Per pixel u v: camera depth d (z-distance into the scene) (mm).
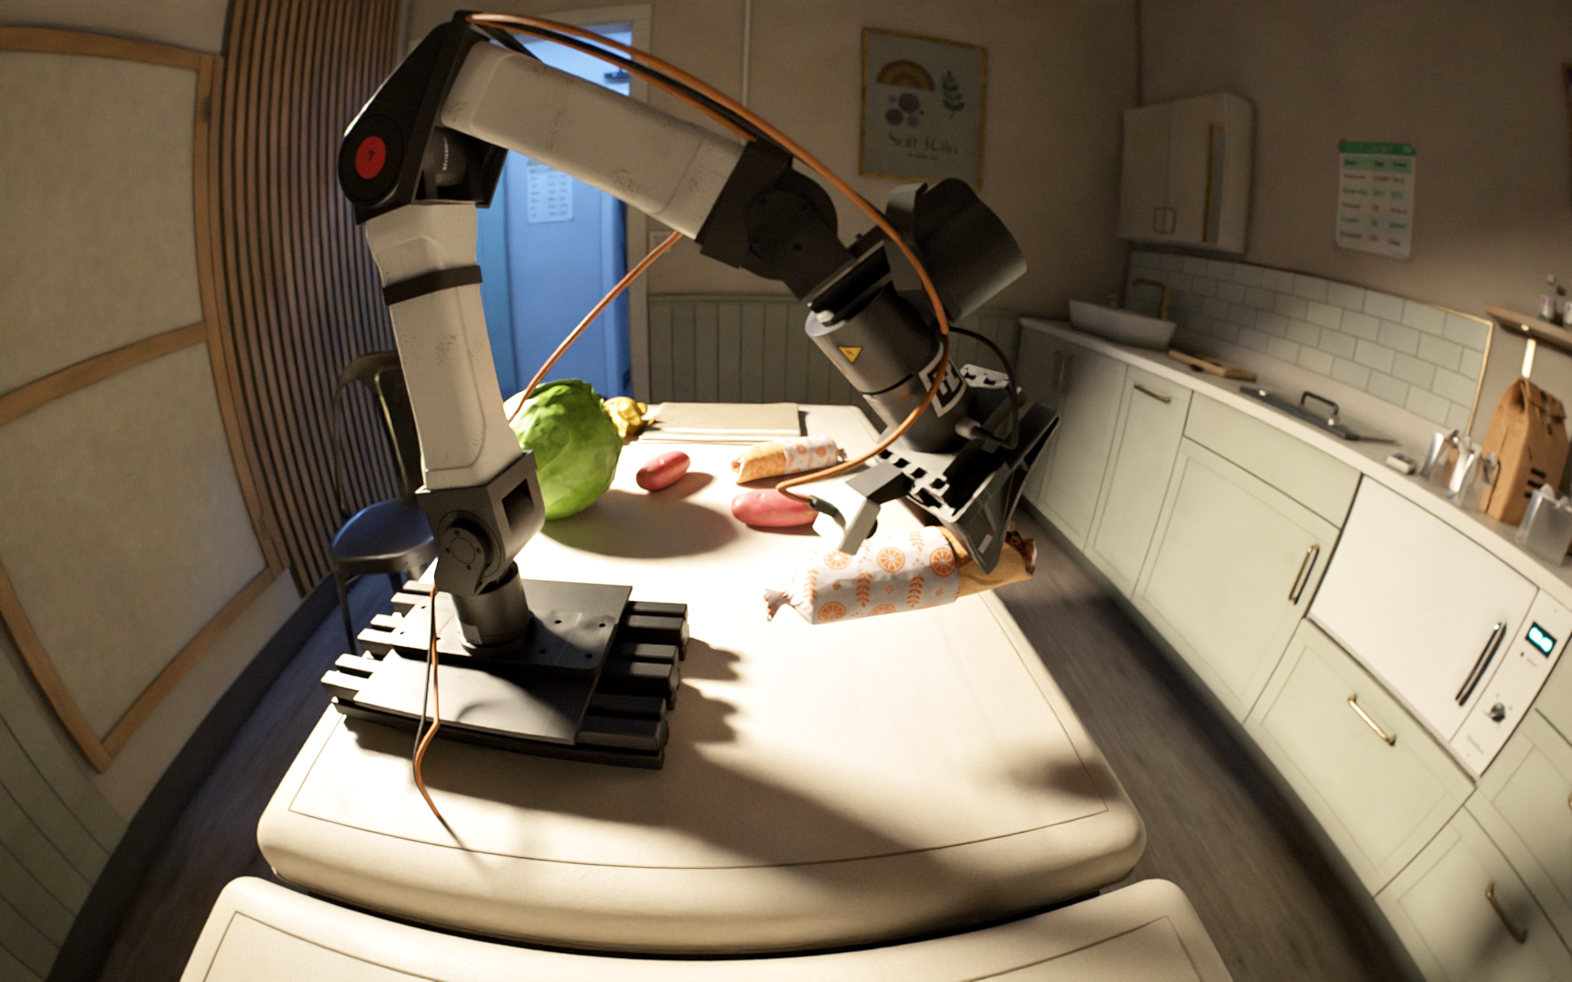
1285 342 1390
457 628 415
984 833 335
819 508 342
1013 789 368
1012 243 260
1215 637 1217
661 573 631
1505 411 468
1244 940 646
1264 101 1211
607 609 487
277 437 1290
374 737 369
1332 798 734
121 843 496
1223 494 1214
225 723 965
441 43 211
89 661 539
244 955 168
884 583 372
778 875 311
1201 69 1455
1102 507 1783
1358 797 664
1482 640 445
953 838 333
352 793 316
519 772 366
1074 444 1960
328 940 206
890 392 310
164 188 664
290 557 1350
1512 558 394
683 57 1762
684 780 377
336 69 1187
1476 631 462
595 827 333
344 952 203
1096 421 1812
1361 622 751
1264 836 857
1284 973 542
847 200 2064
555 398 661
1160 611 1461
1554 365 420
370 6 1221
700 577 626
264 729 1045
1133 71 1820
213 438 987
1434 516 584
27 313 364
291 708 1138
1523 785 277
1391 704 638
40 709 389
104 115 406
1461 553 515
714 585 612
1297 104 1074
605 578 616
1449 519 542
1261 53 1134
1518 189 400
